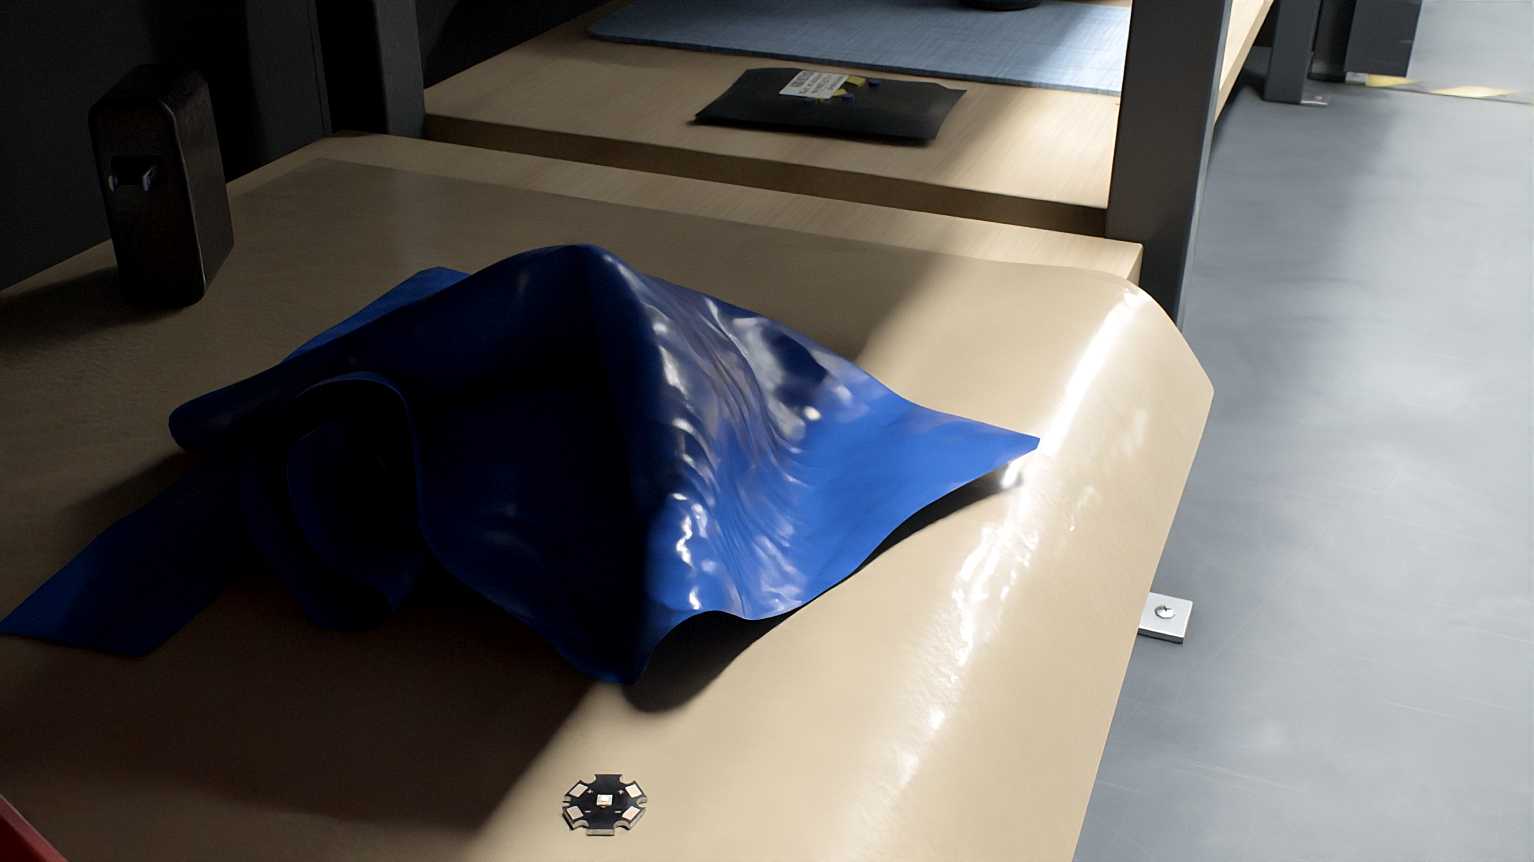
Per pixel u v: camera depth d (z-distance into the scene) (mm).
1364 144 1563
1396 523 925
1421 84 1752
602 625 445
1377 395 1073
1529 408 1058
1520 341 1153
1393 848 685
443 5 1033
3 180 722
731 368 493
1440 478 973
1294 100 1680
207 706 418
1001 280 678
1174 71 684
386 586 438
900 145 848
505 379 498
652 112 898
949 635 448
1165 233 718
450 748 404
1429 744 748
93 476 525
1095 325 636
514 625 452
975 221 747
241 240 715
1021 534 501
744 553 450
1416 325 1176
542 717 415
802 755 397
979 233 733
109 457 537
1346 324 1177
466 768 397
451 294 473
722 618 455
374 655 439
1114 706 492
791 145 846
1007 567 484
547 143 872
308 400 496
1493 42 1924
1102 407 589
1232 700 776
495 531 447
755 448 494
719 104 882
